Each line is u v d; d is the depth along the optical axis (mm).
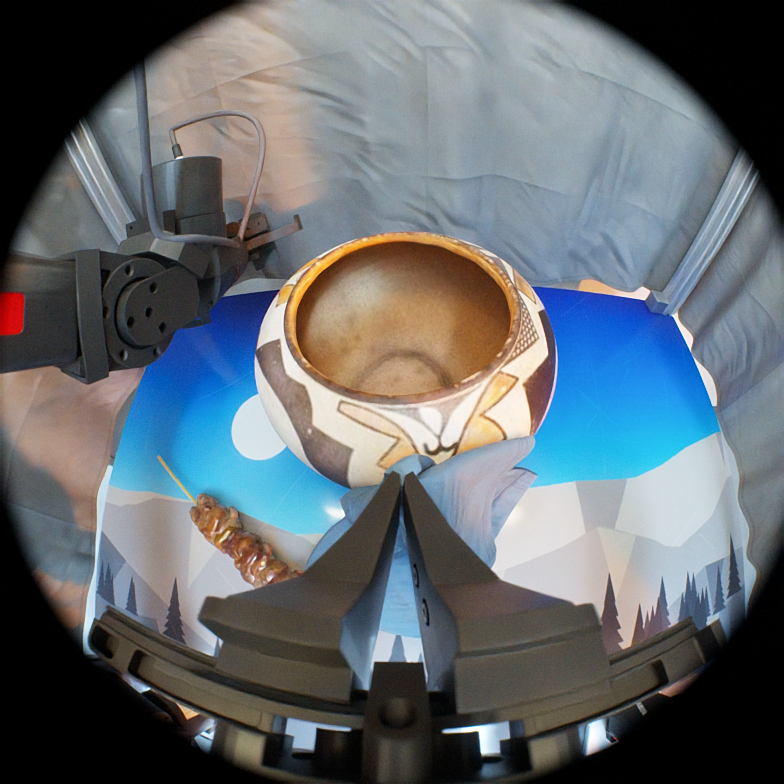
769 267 162
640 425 290
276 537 254
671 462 262
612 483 261
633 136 200
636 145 209
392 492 97
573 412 305
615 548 227
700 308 320
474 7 116
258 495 275
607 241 345
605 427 293
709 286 288
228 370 353
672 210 258
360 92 198
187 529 253
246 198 307
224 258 179
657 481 254
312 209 329
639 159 224
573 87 166
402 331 351
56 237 173
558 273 388
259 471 288
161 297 129
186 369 358
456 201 309
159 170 116
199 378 349
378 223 336
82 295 82
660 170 221
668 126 170
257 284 633
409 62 177
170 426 315
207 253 164
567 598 210
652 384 315
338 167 285
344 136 248
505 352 179
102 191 200
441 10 121
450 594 53
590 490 261
